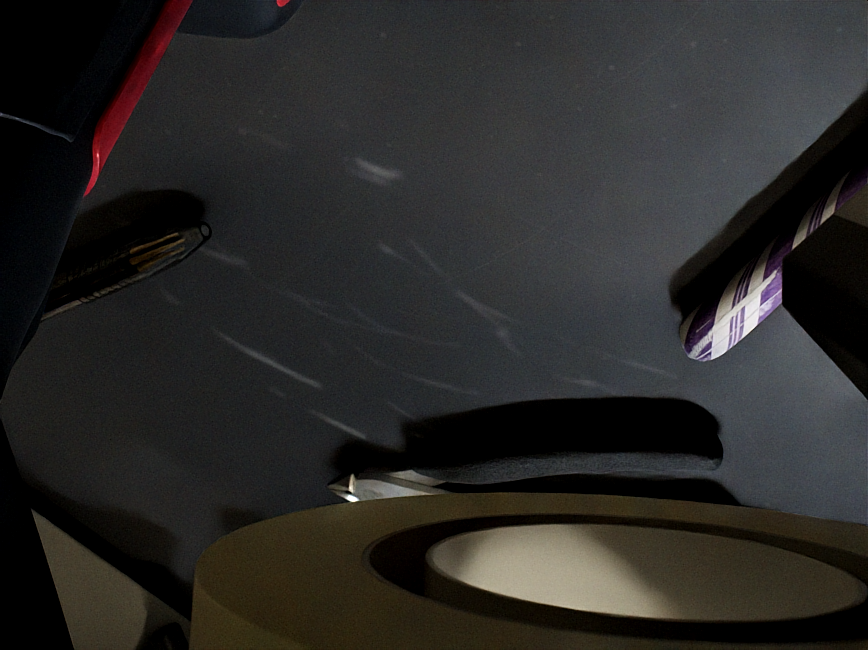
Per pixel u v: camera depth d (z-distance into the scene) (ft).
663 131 0.851
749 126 0.831
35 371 1.227
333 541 0.258
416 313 1.039
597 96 0.844
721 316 0.904
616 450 1.043
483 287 0.998
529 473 1.089
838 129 0.816
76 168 0.545
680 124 0.844
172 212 1.027
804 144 0.831
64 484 1.357
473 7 0.820
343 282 1.034
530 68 0.842
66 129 0.529
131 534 1.395
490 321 1.023
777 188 0.860
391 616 0.199
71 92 0.529
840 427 1.005
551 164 0.895
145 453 1.280
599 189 0.900
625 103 0.843
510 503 0.314
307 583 0.220
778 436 1.031
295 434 1.196
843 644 0.194
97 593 1.356
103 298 1.125
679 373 1.010
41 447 1.318
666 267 0.935
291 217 0.997
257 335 1.109
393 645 0.182
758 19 0.776
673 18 0.790
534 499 0.322
